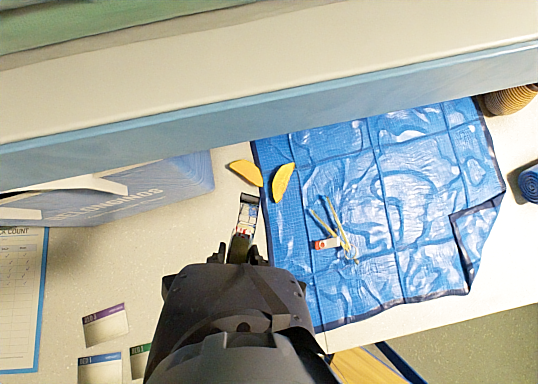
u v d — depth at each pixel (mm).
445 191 610
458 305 579
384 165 617
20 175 93
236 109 80
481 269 591
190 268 179
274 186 589
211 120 83
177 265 579
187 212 595
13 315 554
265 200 600
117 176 323
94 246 580
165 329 113
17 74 78
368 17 83
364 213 601
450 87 100
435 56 82
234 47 81
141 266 577
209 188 554
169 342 104
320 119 103
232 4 80
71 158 89
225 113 81
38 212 358
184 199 582
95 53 80
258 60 80
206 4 77
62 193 324
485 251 596
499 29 83
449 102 640
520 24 84
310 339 82
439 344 1419
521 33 83
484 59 83
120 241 583
